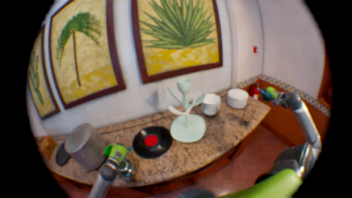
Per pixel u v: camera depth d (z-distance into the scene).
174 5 0.554
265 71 1.177
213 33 0.767
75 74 0.439
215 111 0.678
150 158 0.454
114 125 0.731
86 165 0.248
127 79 0.675
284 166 0.050
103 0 0.315
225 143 0.487
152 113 0.868
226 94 1.014
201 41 0.759
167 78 0.800
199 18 0.666
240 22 0.736
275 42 0.806
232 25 0.782
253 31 0.858
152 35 0.605
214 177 0.843
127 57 0.616
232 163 0.960
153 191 0.659
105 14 0.388
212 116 0.736
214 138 0.542
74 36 0.322
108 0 0.329
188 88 0.499
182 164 0.413
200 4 0.609
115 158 0.293
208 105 0.660
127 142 0.563
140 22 0.531
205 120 0.709
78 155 0.223
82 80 0.488
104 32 0.449
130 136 0.618
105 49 0.504
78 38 0.352
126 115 0.774
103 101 0.645
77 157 0.215
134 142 0.565
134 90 0.728
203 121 0.689
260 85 1.349
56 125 0.390
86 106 0.580
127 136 0.617
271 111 1.168
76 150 0.222
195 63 0.819
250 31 0.837
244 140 0.724
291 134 0.684
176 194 0.687
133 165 0.380
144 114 0.840
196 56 0.797
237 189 0.569
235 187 0.608
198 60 0.818
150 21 0.554
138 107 0.793
